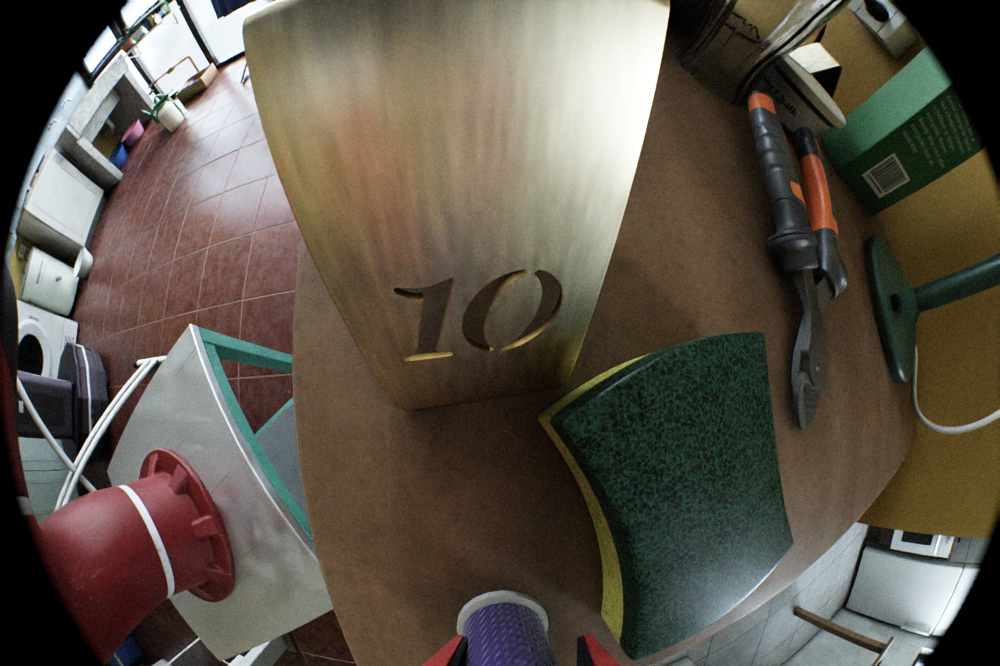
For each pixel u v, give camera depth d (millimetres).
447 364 72
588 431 65
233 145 868
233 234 818
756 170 125
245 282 804
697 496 66
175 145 830
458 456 88
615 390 67
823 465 103
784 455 100
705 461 67
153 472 191
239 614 198
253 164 865
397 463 85
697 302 104
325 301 90
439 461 87
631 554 62
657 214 108
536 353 75
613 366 97
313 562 232
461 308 58
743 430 70
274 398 768
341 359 88
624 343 98
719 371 71
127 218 734
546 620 79
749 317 107
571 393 89
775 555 66
